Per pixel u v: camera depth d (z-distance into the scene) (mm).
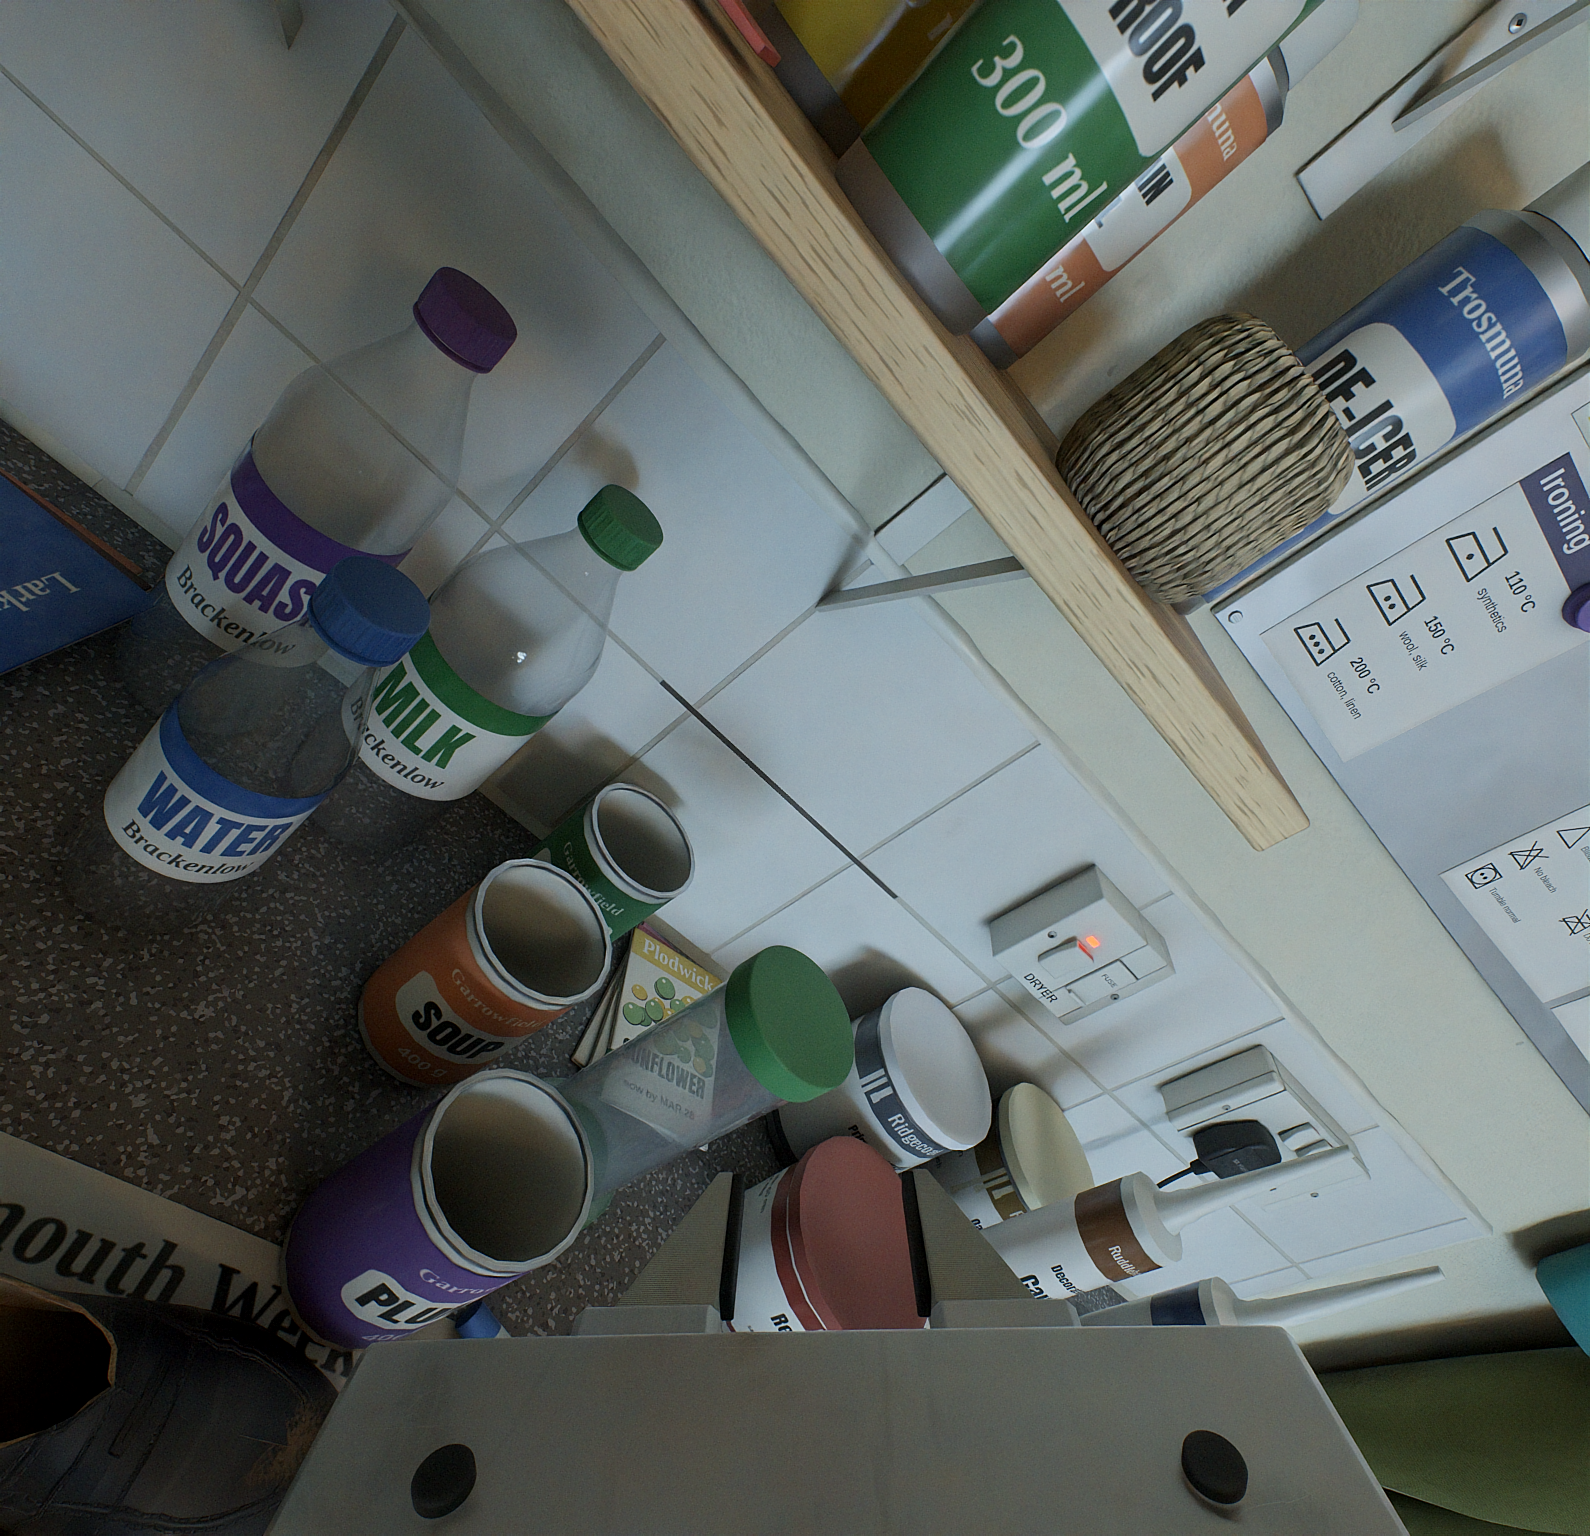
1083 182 241
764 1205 511
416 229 417
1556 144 369
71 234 434
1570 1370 781
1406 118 361
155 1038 377
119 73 396
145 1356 284
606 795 525
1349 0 294
